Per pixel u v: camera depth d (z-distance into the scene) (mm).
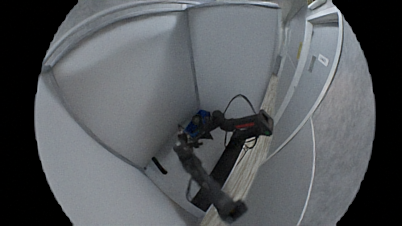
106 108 351
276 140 1400
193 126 836
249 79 610
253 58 502
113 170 285
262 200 621
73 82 158
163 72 585
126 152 520
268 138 1740
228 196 244
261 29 358
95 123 310
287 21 1810
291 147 660
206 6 389
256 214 527
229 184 1298
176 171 691
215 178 608
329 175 146
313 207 126
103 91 313
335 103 231
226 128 616
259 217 455
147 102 568
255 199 766
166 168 708
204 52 649
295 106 1044
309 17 340
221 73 701
